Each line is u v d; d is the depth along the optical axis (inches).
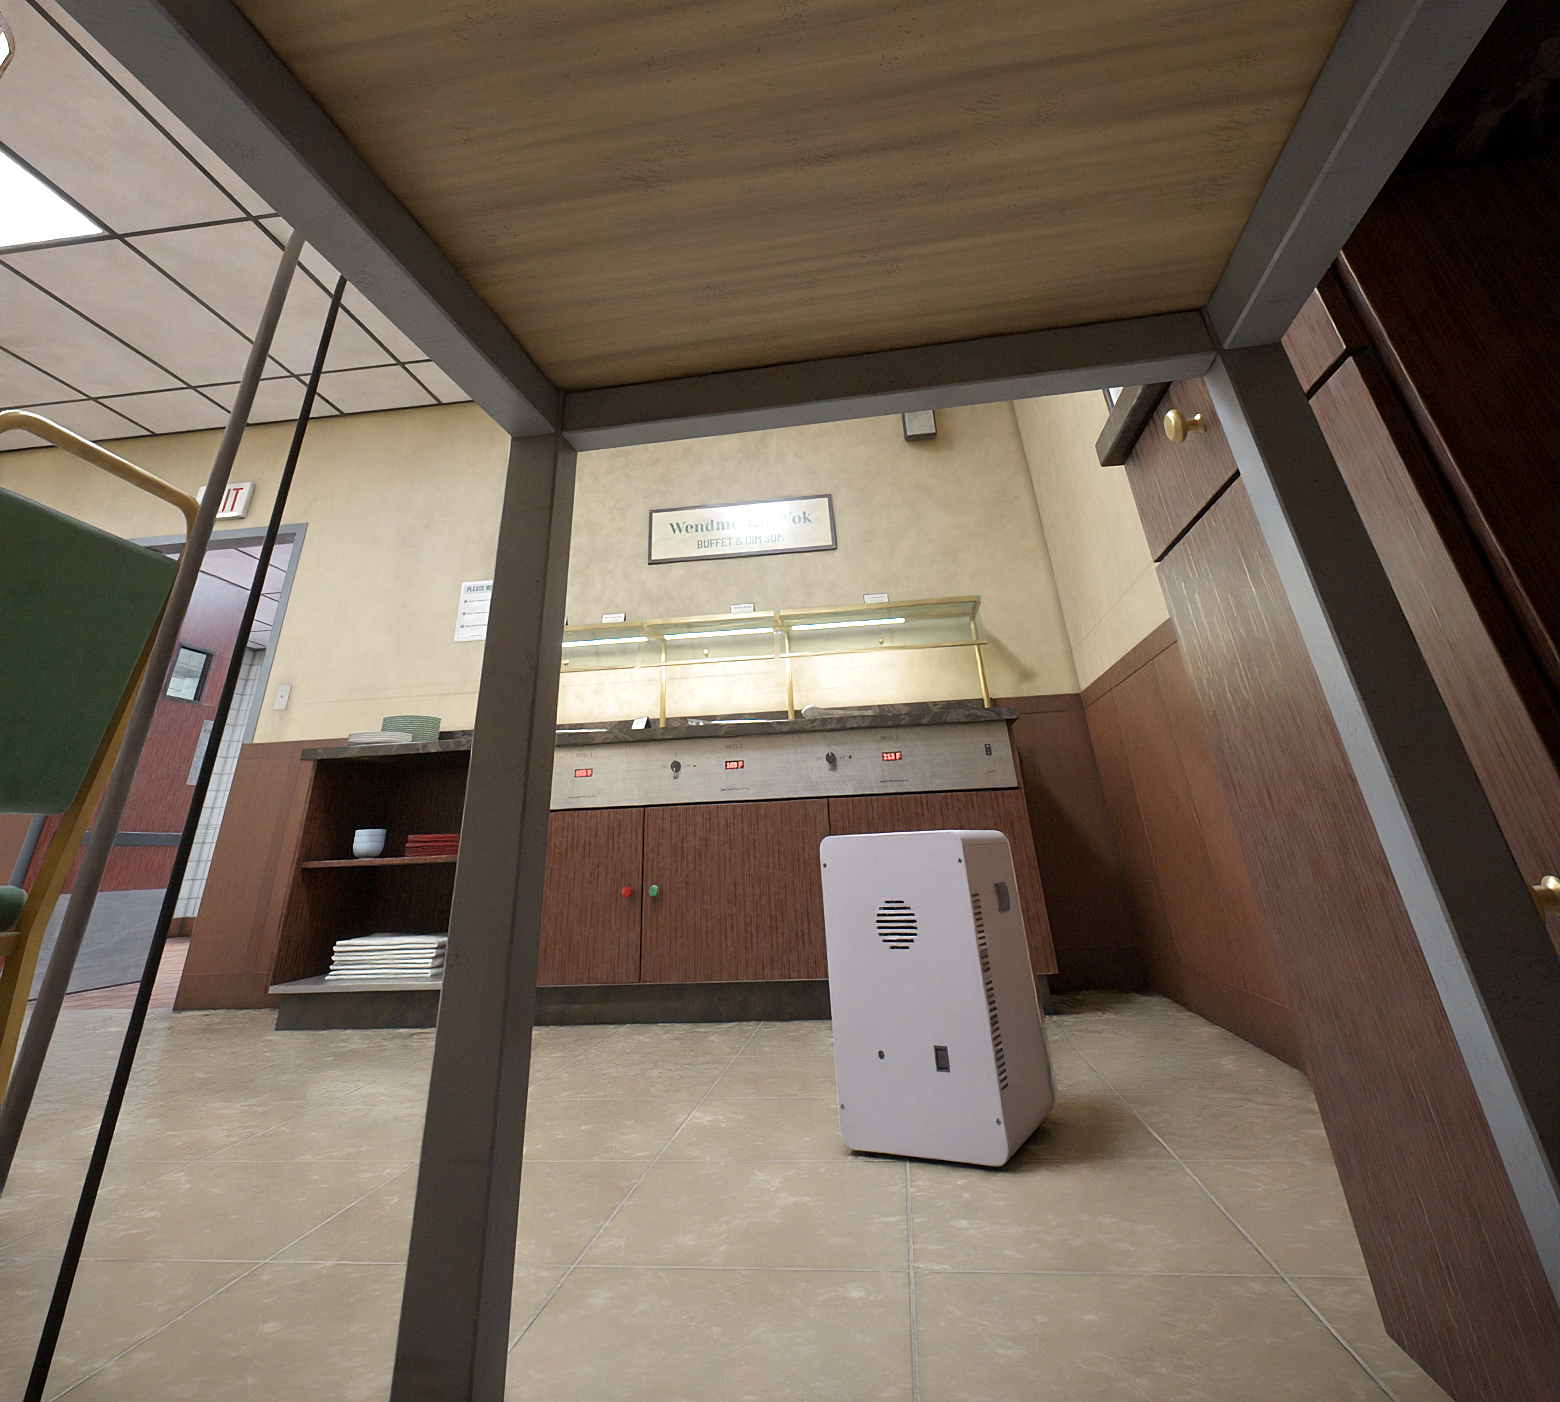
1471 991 12.69
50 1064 98.60
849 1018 61.82
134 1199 55.62
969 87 13.57
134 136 118.70
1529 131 23.78
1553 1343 19.50
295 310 156.69
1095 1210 47.91
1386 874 24.04
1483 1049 12.60
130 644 44.24
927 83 13.47
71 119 115.66
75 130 117.38
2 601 37.64
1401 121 12.80
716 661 131.91
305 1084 84.20
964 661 145.20
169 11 10.52
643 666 133.23
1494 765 19.28
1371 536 22.94
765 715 144.57
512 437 21.13
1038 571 151.24
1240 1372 32.91
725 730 120.88
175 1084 86.44
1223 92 13.86
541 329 19.26
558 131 14.07
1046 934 104.10
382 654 161.89
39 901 39.81
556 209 15.74
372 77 12.98
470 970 15.33
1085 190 15.82
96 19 10.48
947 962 60.34
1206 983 95.29
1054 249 17.36
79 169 123.81
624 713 149.31
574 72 13.03
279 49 12.48
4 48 73.78
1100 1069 77.48
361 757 128.24
